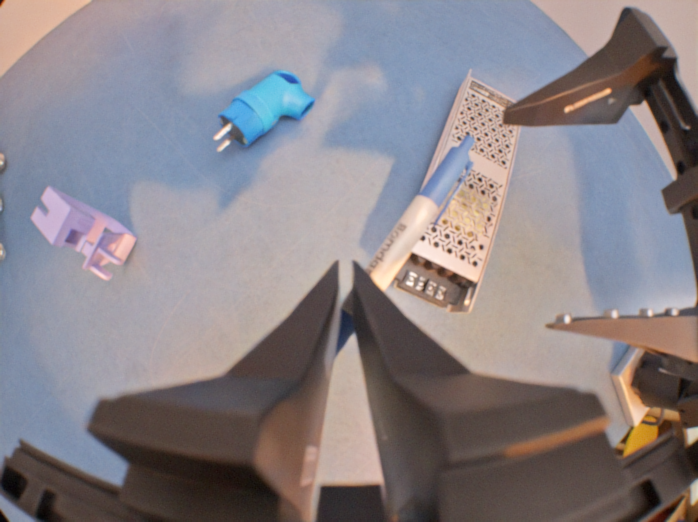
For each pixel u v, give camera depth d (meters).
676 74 0.060
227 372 0.052
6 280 0.192
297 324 0.068
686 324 0.057
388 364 0.055
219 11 0.271
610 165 0.268
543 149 0.259
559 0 0.285
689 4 0.121
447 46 0.277
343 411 0.202
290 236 0.224
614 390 0.217
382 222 0.231
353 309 0.095
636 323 0.068
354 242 0.226
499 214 0.206
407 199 0.236
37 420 0.169
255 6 0.274
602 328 0.074
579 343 0.224
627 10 0.061
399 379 0.050
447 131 0.220
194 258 0.215
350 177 0.236
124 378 0.192
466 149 0.115
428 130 0.251
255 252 0.220
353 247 0.226
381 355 0.060
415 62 0.267
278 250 0.221
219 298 0.211
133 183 0.223
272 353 0.058
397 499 0.051
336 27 0.271
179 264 0.213
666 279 0.247
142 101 0.240
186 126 0.236
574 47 0.311
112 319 0.200
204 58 0.254
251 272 0.217
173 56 0.253
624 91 0.083
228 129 0.202
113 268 0.208
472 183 0.209
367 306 0.075
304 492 0.055
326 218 0.228
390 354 0.058
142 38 0.258
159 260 0.213
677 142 0.070
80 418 0.178
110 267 0.208
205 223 0.221
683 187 0.069
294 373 0.053
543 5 0.315
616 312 0.078
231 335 0.207
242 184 0.229
